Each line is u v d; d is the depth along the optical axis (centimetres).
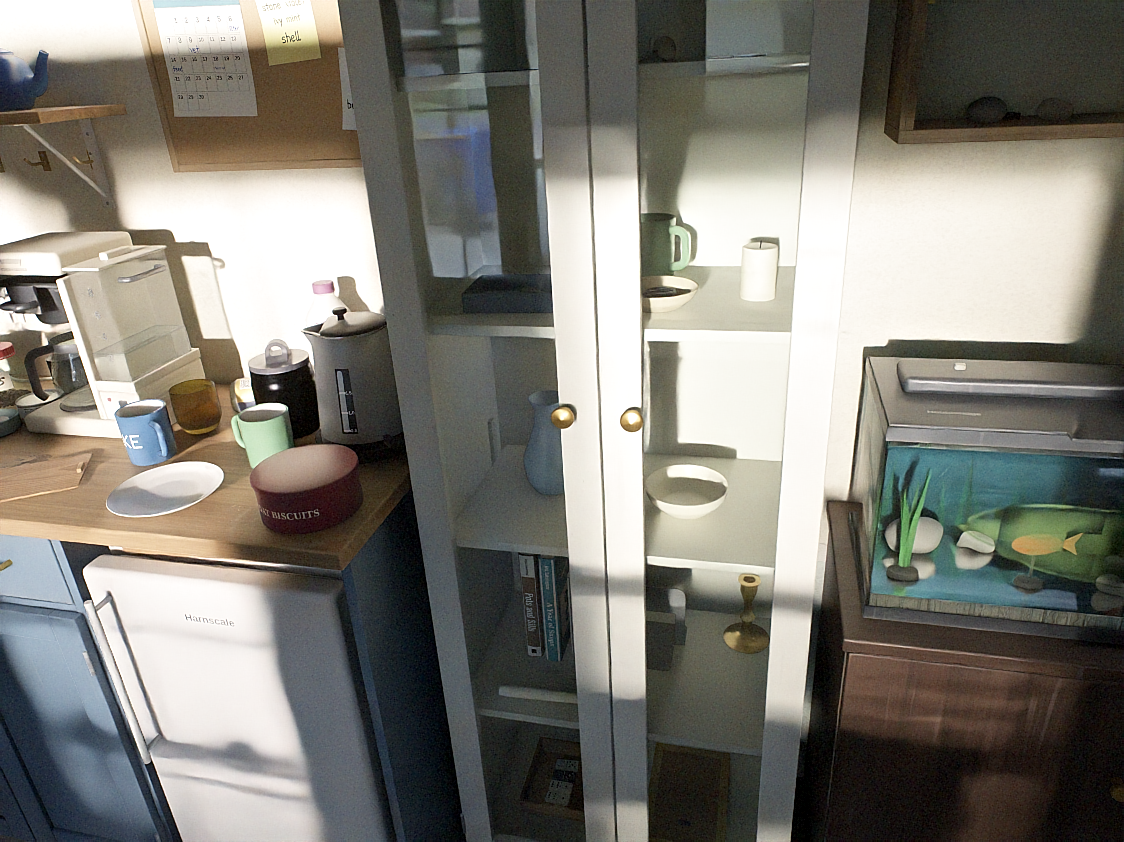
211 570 122.7
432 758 145.0
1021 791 115.8
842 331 132.8
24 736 147.9
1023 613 109.9
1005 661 106.9
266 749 133.0
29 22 144.9
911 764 118.6
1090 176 114.9
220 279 158.2
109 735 139.7
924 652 109.3
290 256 152.2
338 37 131.3
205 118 143.1
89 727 141.6
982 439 100.4
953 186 119.7
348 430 128.6
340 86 134.7
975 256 123.1
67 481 129.3
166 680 131.7
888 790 121.7
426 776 142.6
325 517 111.3
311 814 137.6
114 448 141.1
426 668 140.1
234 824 144.6
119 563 126.0
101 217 158.8
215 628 123.2
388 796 131.2
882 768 120.2
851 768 121.7
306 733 128.6
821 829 134.4
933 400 108.1
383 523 120.8
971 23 110.7
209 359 167.2
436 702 145.5
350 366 125.3
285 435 128.4
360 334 124.4
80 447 142.3
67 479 130.0
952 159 118.3
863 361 134.1
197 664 128.0
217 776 139.6
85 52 144.7
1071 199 116.7
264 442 126.5
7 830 162.9
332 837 138.9
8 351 159.7
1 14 145.6
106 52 143.7
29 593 131.2
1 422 147.3
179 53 139.1
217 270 157.5
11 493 126.6
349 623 120.0
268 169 143.9
